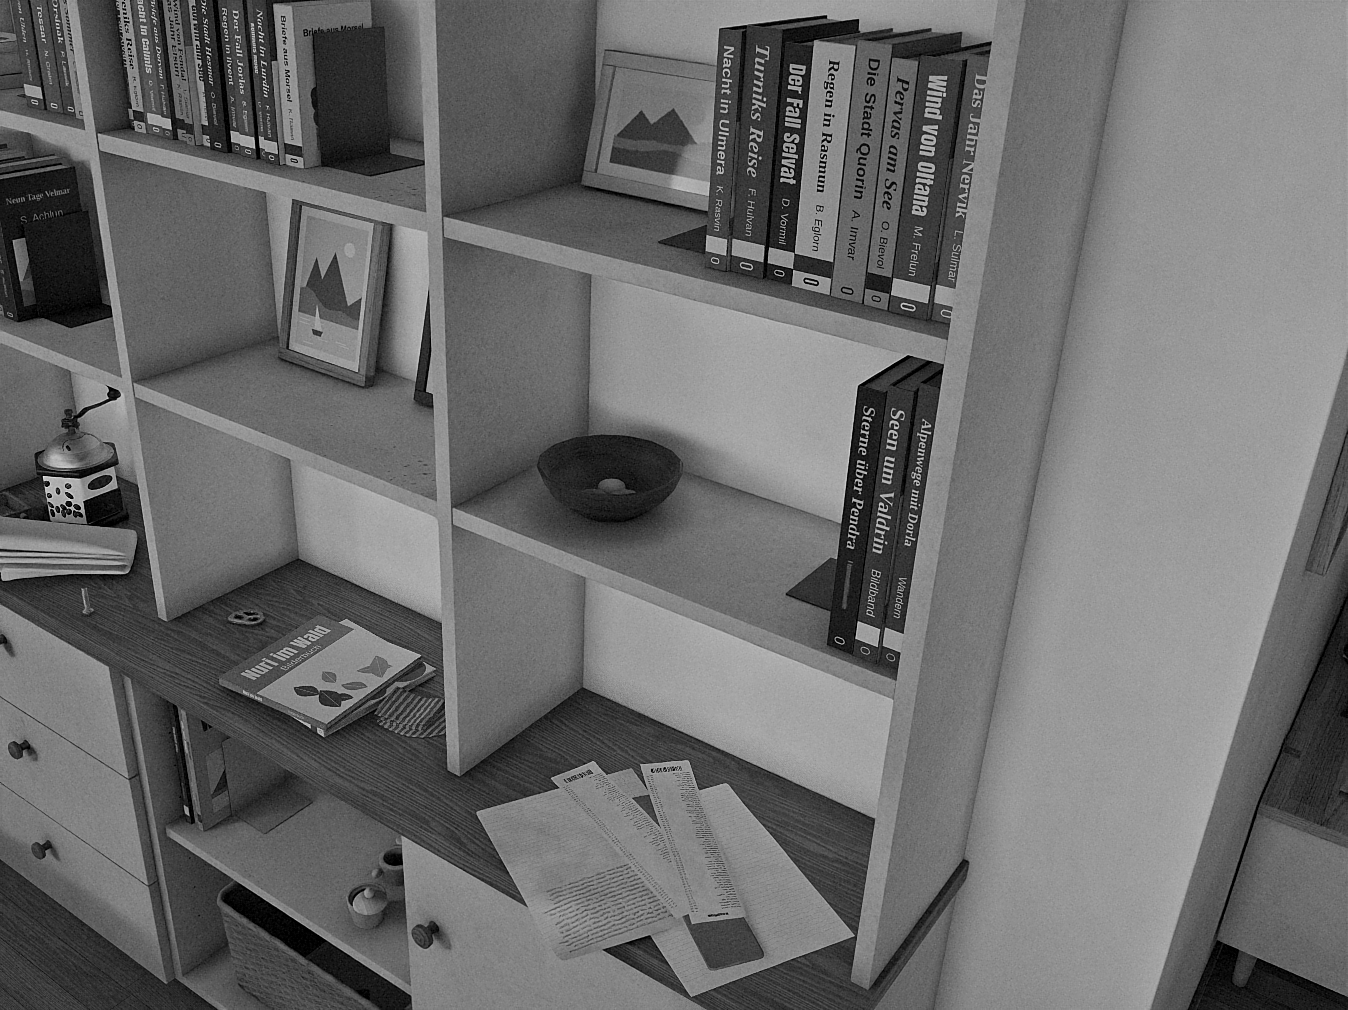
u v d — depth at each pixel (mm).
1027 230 1092
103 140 1639
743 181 1176
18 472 2347
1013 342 1149
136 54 1605
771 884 1527
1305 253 1131
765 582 1382
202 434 1922
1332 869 2167
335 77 1502
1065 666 1411
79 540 2089
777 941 1446
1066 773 1458
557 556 1430
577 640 1820
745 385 1523
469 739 1670
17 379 2293
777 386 1498
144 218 1735
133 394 1802
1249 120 1119
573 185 1500
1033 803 1498
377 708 1800
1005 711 1476
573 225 1341
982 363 1095
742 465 1567
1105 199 1213
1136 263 1218
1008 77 967
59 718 2079
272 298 1956
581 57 1459
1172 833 1408
